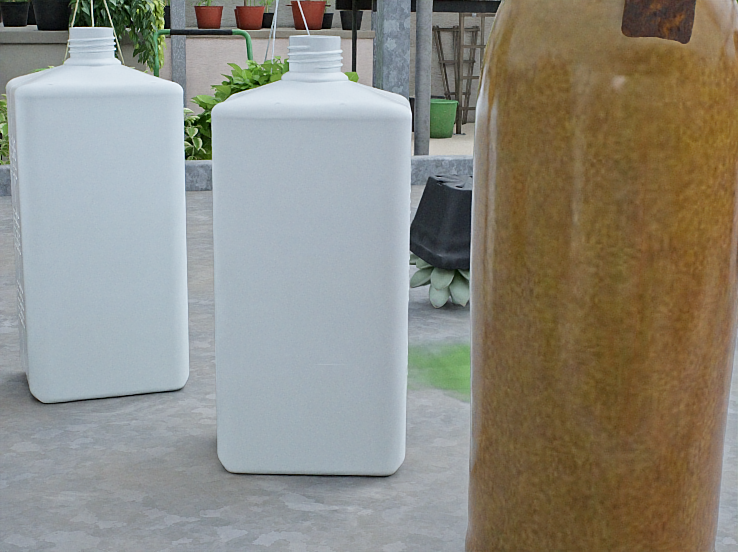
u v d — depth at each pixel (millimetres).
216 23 8142
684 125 403
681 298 417
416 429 654
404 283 570
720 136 411
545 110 410
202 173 1440
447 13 9233
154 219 684
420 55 1721
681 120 403
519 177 421
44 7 4876
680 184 407
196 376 741
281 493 568
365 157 552
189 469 595
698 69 403
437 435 646
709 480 448
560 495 437
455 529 531
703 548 454
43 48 4881
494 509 458
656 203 407
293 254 563
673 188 407
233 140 552
